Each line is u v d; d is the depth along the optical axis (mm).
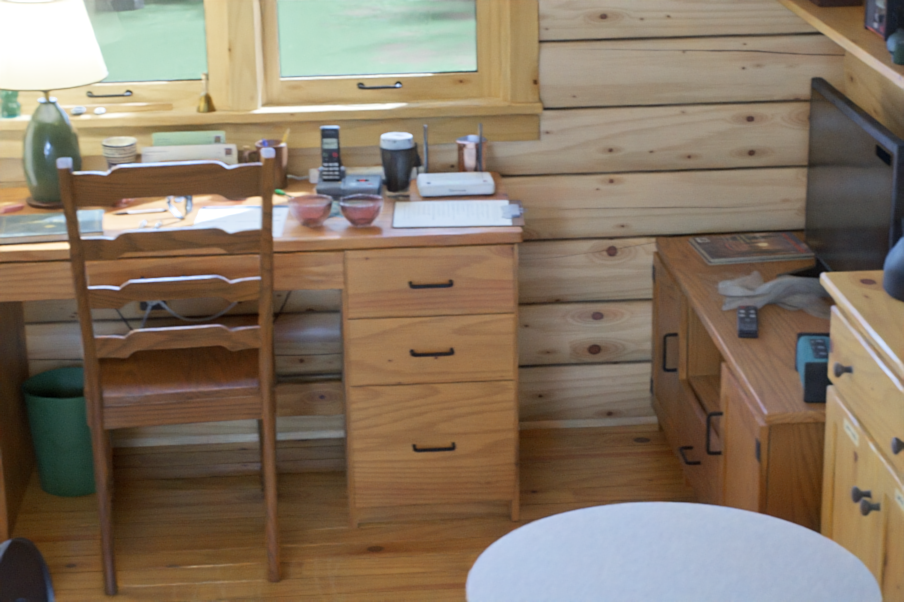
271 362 4387
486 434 4726
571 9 5045
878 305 3671
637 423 5418
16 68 4659
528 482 5052
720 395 4770
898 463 3436
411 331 4629
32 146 4789
